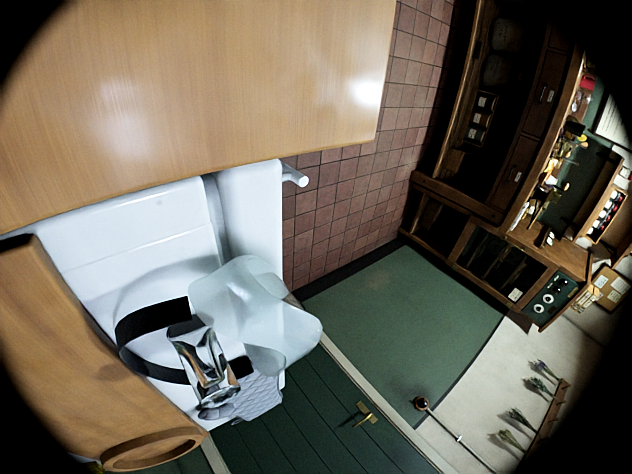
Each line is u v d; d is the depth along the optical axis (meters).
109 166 0.089
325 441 1.063
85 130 0.076
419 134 1.763
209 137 0.108
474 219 1.717
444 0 1.153
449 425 1.088
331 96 0.133
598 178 1.213
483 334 1.581
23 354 0.109
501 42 1.248
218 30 0.084
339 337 1.596
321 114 0.136
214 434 1.055
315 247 1.765
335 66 0.123
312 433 1.098
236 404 0.326
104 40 0.063
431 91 1.566
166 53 0.079
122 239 0.136
